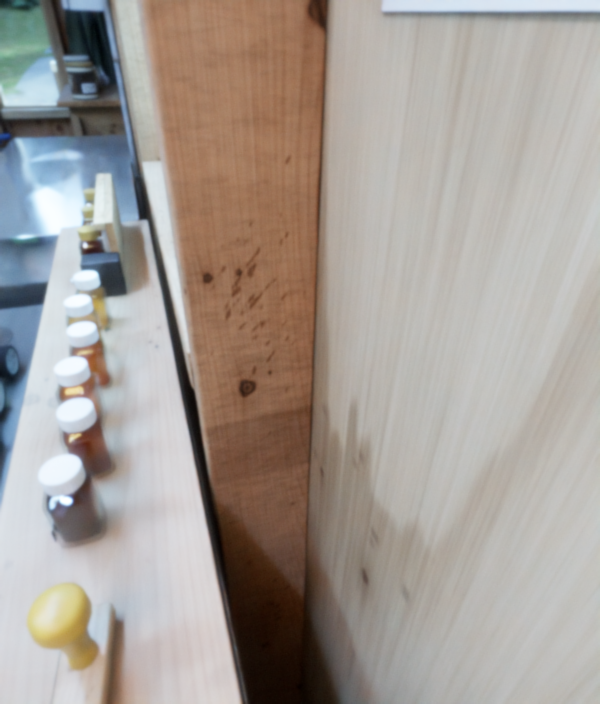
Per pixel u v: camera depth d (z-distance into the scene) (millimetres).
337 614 417
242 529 435
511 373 148
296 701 731
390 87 186
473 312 161
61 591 229
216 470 378
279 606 541
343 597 388
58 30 2197
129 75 723
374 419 260
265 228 277
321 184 274
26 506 348
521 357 143
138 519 342
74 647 237
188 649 273
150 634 279
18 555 316
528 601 160
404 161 186
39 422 418
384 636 308
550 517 143
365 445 280
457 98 150
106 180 725
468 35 140
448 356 180
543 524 147
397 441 237
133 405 440
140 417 428
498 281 147
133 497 357
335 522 371
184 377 1075
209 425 349
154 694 255
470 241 156
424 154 172
